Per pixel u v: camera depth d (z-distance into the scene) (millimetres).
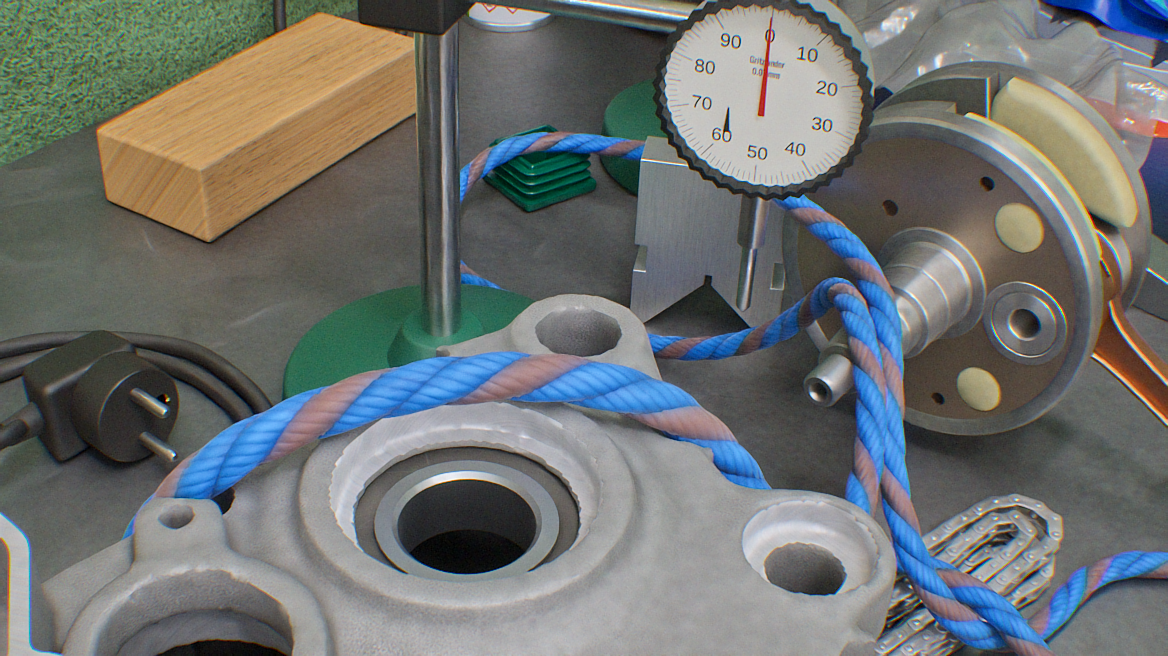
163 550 233
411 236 625
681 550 245
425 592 225
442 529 269
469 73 763
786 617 233
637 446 266
